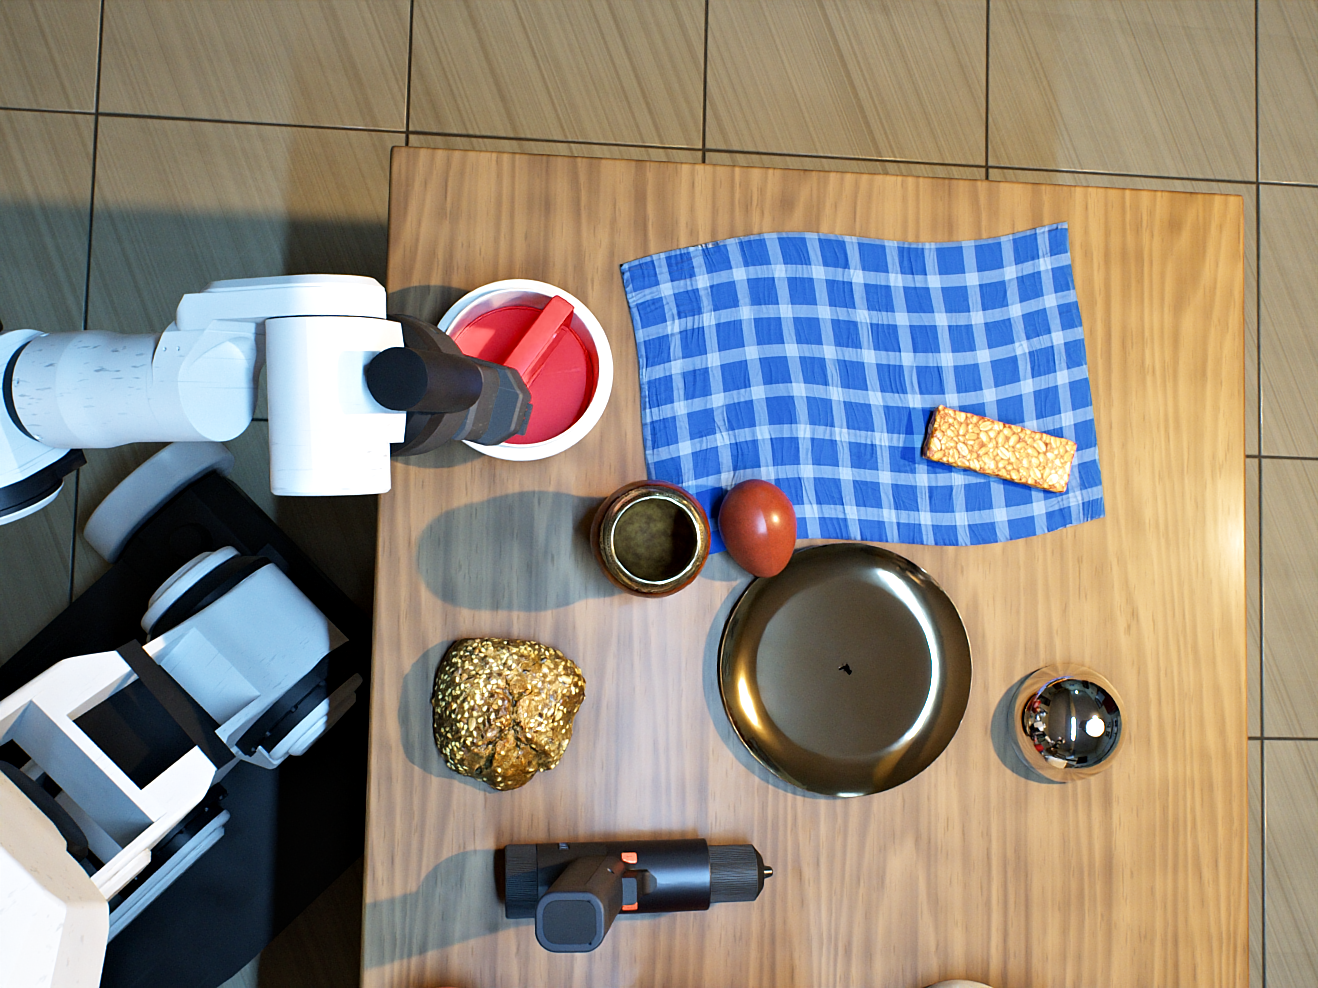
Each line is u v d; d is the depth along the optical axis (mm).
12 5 1950
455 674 1095
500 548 1137
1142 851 1179
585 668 1138
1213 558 1204
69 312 1929
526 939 1118
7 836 783
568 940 936
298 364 787
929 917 1155
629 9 2048
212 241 1958
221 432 854
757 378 1167
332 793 1760
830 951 1144
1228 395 1216
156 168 1956
